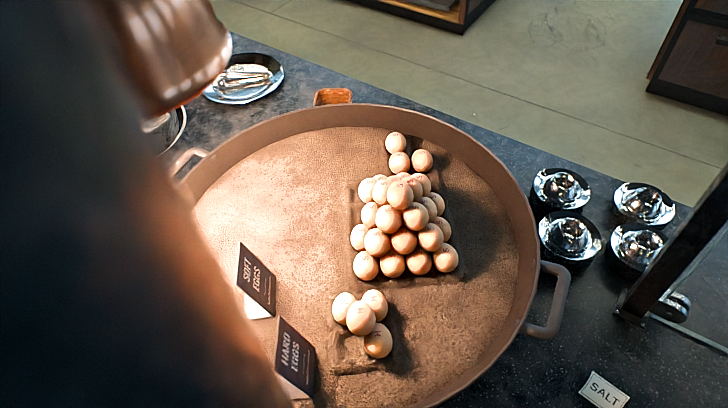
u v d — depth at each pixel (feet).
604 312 2.692
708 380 2.429
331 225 2.969
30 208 0.253
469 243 2.829
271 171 3.295
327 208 3.057
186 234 0.488
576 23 9.906
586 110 8.182
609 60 9.043
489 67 9.107
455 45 9.636
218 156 3.271
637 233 2.782
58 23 0.297
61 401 0.289
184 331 0.439
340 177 3.226
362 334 2.319
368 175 3.225
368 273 2.605
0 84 0.235
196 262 0.501
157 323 0.389
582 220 2.898
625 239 2.830
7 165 0.237
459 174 3.185
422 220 2.567
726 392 2.388
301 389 2.212
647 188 3.040
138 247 0.363
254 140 3.412
